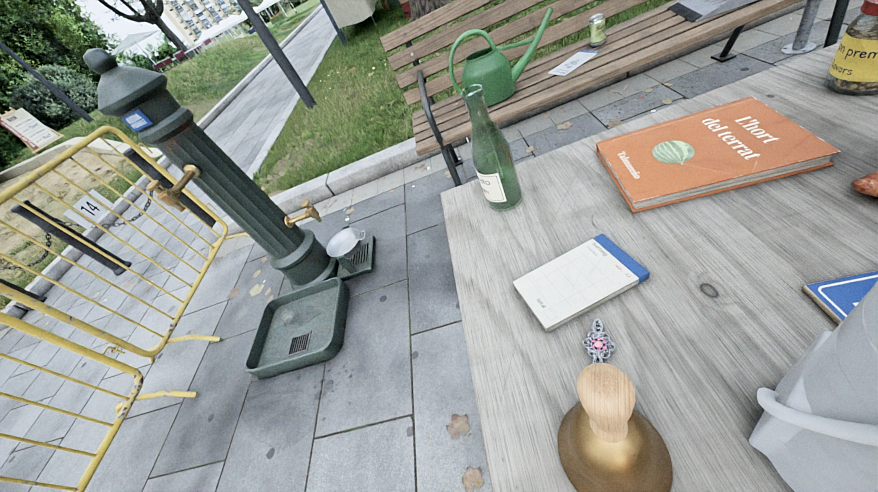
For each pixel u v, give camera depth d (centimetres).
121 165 533.0
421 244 170.3
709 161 42.4
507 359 37.0
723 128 45.2
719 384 28.6
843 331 16.5
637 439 22.9
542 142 190.7
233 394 149.4
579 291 38.0
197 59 918.3
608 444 23.0
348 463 110.0
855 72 41.6
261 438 128.7
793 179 38.6
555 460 29.3
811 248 33.0
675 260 37.4
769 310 30.9
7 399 221.1
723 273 34.6
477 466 95.8
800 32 157.8
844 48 41.8
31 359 247.4
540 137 194.8
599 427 20.9
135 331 218.5
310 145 298.2
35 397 209.8
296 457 118.2
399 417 114.2
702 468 25.6
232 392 150.4
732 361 29.3
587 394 18.0
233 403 145.8
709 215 39.5
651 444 23.4
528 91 143.1
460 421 105.6
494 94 143.3
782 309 30.5
